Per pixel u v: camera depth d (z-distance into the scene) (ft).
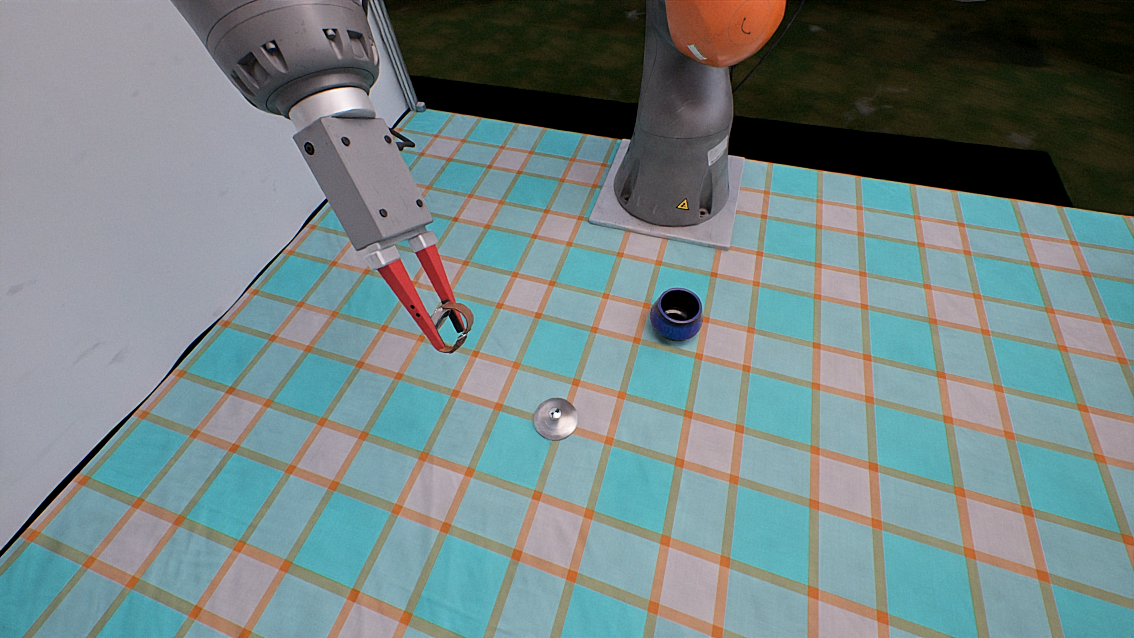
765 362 2.270
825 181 3.019
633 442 2.066
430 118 3.658
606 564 1.791
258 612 1.753
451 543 1.859
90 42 1.801
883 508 1.866
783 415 2.109
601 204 2.930
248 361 2.407
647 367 2.282
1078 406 2.077
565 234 2.845
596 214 2.879
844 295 2.483
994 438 2.009
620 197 2.902
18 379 1.847
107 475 2.089
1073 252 2.584
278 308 2.604
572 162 3.256
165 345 2.360
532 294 2.582
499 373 2.300
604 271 2.657
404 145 1.228
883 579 1.726
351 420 2.189
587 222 2.898
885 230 2.744
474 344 2.406
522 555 1.822
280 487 2.021
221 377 2.358
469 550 1.841
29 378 1.877
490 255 2.770
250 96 0.930
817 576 1.739
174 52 2.083
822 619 1.663
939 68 8.048
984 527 1.813
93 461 2.130
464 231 2.899
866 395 2.148
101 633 1.741
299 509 1.963
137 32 1.931
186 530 1.936
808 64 8.338
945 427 2.046
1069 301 2.399
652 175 2.616
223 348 2.462
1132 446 1.968
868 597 1.695
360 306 2.587
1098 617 1.638
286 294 2.661
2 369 1.795
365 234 1.021
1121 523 1.804
